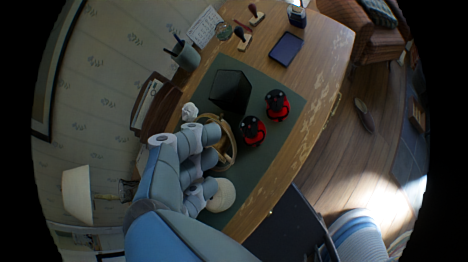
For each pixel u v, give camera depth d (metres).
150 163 0.080
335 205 0.748
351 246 0.405
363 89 0.744
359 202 0.642
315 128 0.295
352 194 0.691
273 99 0.312
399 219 0.310
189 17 0.518
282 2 0.395
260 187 0.334
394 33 0.244
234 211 0.352
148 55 0.485
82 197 0.255
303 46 0.337
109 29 0.288
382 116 0.620
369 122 0.661
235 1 0.514
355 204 0.658
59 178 0.250
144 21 0.386
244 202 0.345
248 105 0.388
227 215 0.358
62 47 0.124
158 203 0.050
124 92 0.477
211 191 0.177
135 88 0.513
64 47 0.133
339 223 0.619
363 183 0.656
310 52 0.324
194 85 0.509
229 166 0.351
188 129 0.136
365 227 0.425
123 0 0.263
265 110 0.362
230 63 0.446
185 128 0.135
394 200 0.419
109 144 0.509
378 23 0.316
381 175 0.566
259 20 0.422
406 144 0.411
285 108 0.325
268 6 0.421
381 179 0.559
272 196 0.316
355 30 0.388
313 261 0.709
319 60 0.309
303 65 0.331
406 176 0.363
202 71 0.504
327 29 0.302
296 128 0.318
